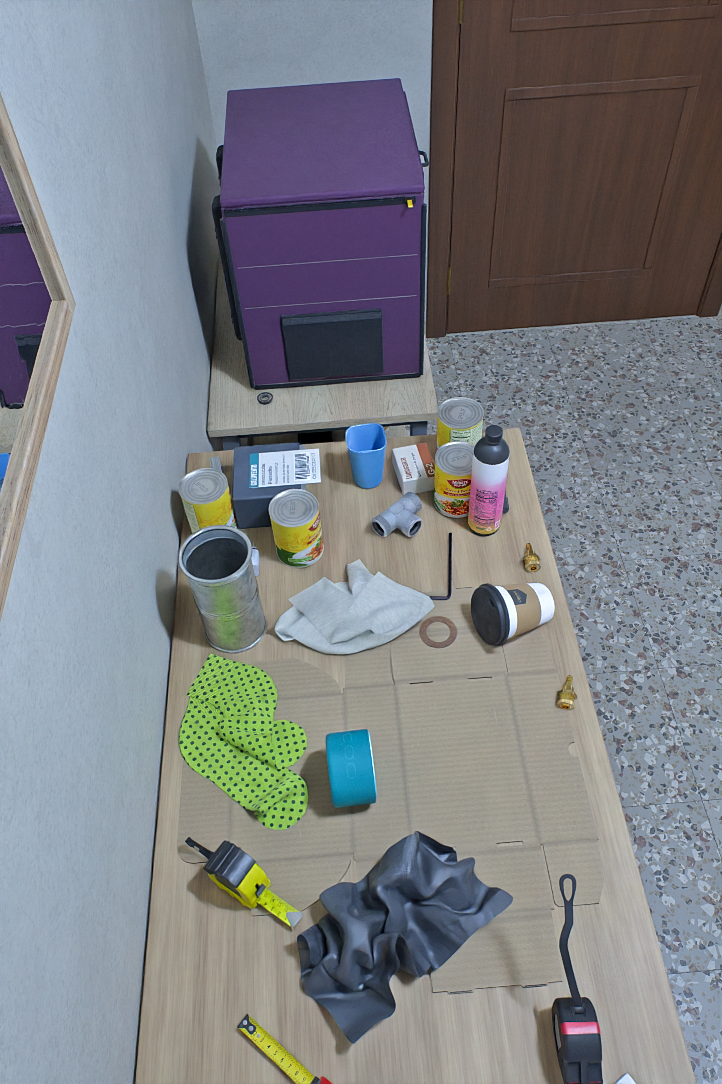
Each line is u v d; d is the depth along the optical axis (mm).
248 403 1806
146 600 1157
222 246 1660
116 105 1212
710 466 2479
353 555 1359
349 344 1738
